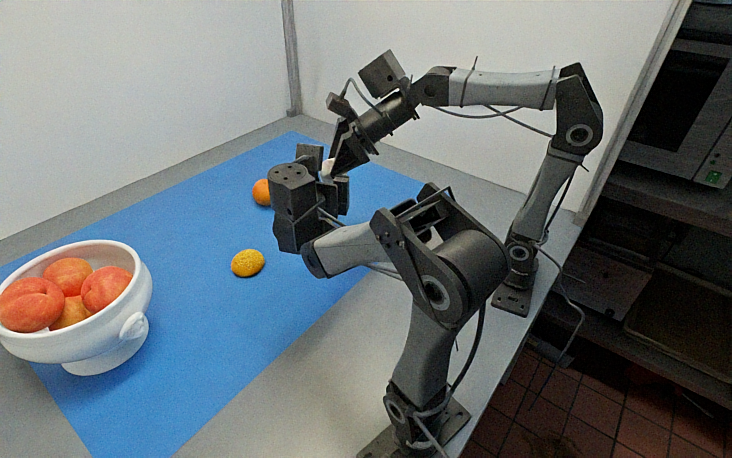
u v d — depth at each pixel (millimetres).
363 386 688
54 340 583
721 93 921
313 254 558
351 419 643
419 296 380
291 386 687
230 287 863
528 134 1068
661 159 1059
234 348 744
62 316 647
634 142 1079
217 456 598
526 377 1604
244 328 779
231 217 1058
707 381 1275
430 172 1252
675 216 1073
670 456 1376
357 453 594
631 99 860
